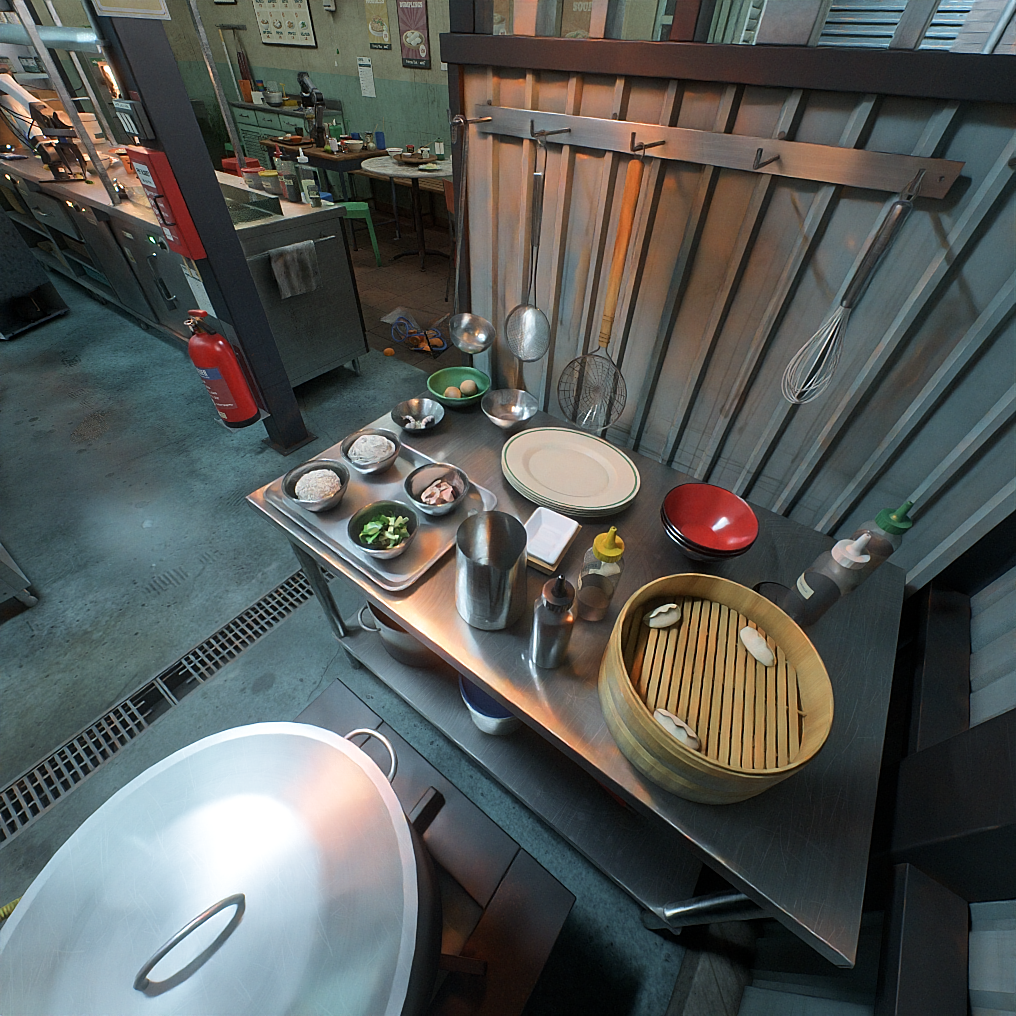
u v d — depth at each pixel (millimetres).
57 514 1933
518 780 1100
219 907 418
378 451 960
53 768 1306
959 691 759
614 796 1063
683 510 886
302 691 1446
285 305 2188
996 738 534
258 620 1618
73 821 1190
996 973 498
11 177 2690
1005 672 727
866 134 610
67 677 1452
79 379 2674
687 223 793
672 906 908
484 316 1188
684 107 709
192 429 2376
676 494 872
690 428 1014
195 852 468
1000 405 680
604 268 927
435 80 4241
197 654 1543
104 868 462
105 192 2227
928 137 574
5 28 2281
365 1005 411
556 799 1075
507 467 967
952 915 558
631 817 1055
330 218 2173
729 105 668
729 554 769
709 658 635
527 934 776
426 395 1230
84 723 1358
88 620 1593
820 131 636
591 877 1146
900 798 636
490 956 755
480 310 1185
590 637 740
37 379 2658
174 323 2661
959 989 514
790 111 634
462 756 1331
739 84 651
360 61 4581
